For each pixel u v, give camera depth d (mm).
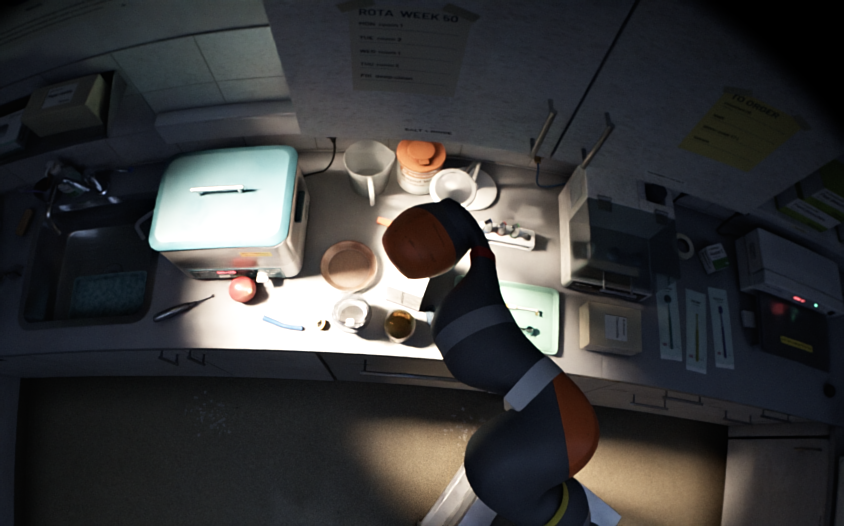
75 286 1613
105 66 864
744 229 1337
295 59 584
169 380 2370
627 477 2317
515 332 822
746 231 1337
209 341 1446
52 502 2441
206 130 1178
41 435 2418
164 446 2394
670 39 398
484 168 1372
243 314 1436
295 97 689
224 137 1226
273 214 1139
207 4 710
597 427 801
